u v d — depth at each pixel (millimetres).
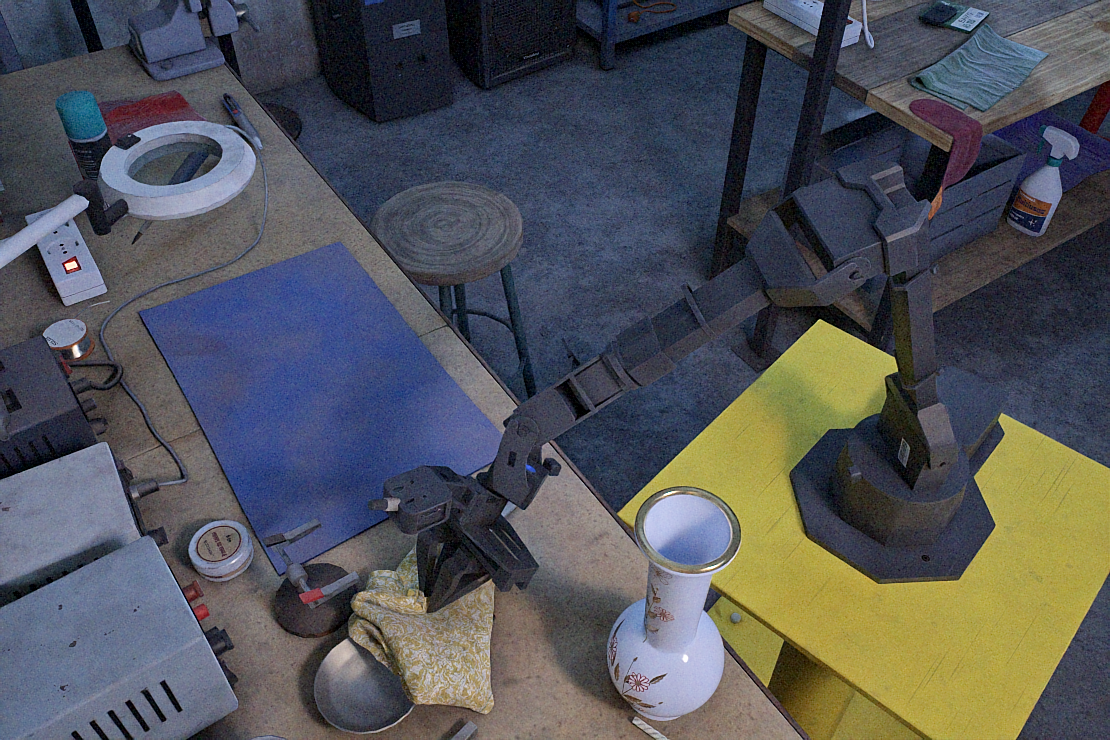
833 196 752
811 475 1063
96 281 1240
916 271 770
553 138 3059
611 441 2159
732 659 895
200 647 766
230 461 1055
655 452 2137
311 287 1265
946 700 888
